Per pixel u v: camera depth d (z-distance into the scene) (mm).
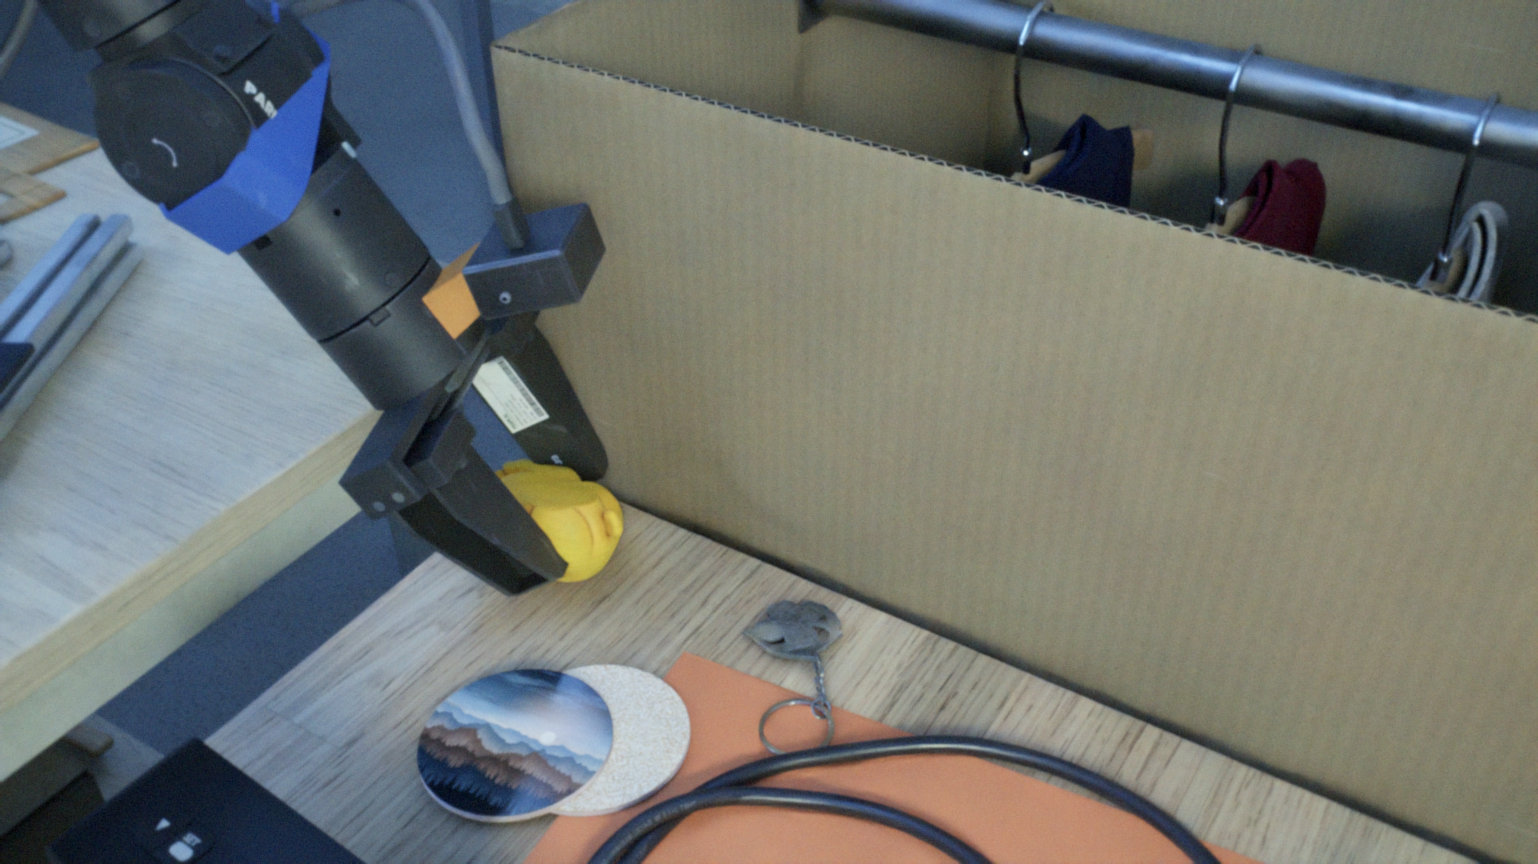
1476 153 659
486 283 554
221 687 1824
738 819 544
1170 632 583
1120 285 513
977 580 627
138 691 1820
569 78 604
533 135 632
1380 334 471
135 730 1770
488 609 636
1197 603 568
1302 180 894
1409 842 536
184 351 798
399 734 580
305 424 744
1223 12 971
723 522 699
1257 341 496
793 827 541
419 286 573
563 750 563
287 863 433
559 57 655
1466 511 486
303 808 551
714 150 582
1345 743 565
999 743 564
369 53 3407
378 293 563
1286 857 531
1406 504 497
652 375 671
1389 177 969
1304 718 569
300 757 571
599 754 561
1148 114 1036
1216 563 553
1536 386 452
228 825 444
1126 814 545
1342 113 691
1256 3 957
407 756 571
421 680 603
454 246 2692
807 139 555
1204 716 597
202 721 1780
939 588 642
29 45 3453
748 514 686
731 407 653
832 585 680
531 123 629
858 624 627
